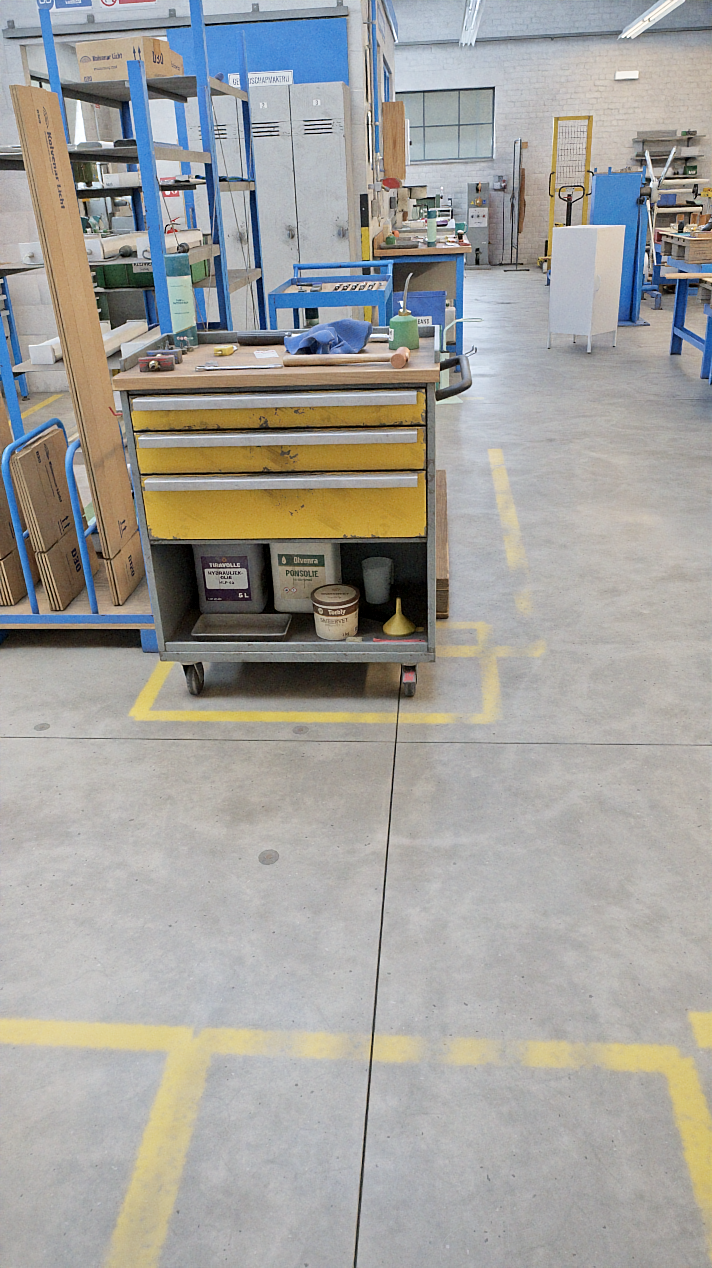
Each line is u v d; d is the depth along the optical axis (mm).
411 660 2399
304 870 1893
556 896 1794
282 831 2010
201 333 2511
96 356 2732
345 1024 1541
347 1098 1415
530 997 1576
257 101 5211
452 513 3862
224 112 5250
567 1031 1510
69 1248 1226
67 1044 1526
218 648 2433
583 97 13438
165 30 5550
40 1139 1372
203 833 2015
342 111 5199
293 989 1613
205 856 1945
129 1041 1527
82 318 2633
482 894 1808
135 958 1693
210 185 3489
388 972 1639
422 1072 1452
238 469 2201
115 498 2856
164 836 2011
